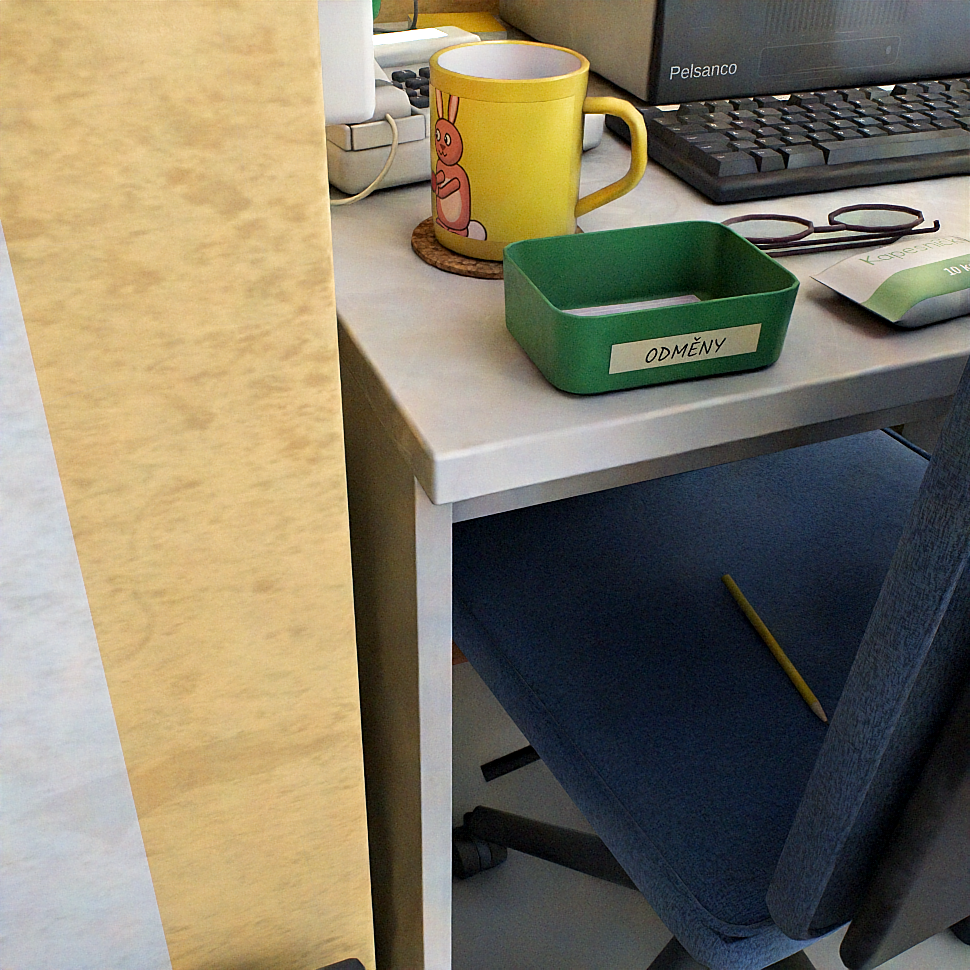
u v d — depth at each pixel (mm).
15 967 505
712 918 609
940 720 465
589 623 777
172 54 330
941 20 879
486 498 556
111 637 430
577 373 479
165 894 516
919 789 473
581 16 899
